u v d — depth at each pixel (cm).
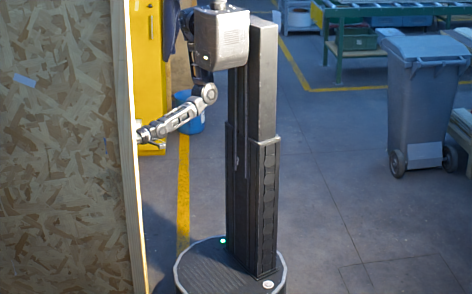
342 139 404.3
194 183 340.3
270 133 206.4
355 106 467.9
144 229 289.4
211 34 187.9
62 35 151.8
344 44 529.8
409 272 252.3
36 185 161.8
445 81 334.6
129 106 153.8
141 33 351.2
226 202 231.8
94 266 171.1
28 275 169.4
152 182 340.1
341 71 560.3
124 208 167.0
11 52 151.1
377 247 273.9
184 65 487.8
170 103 422.6
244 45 194.5
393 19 703.3
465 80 530.5
